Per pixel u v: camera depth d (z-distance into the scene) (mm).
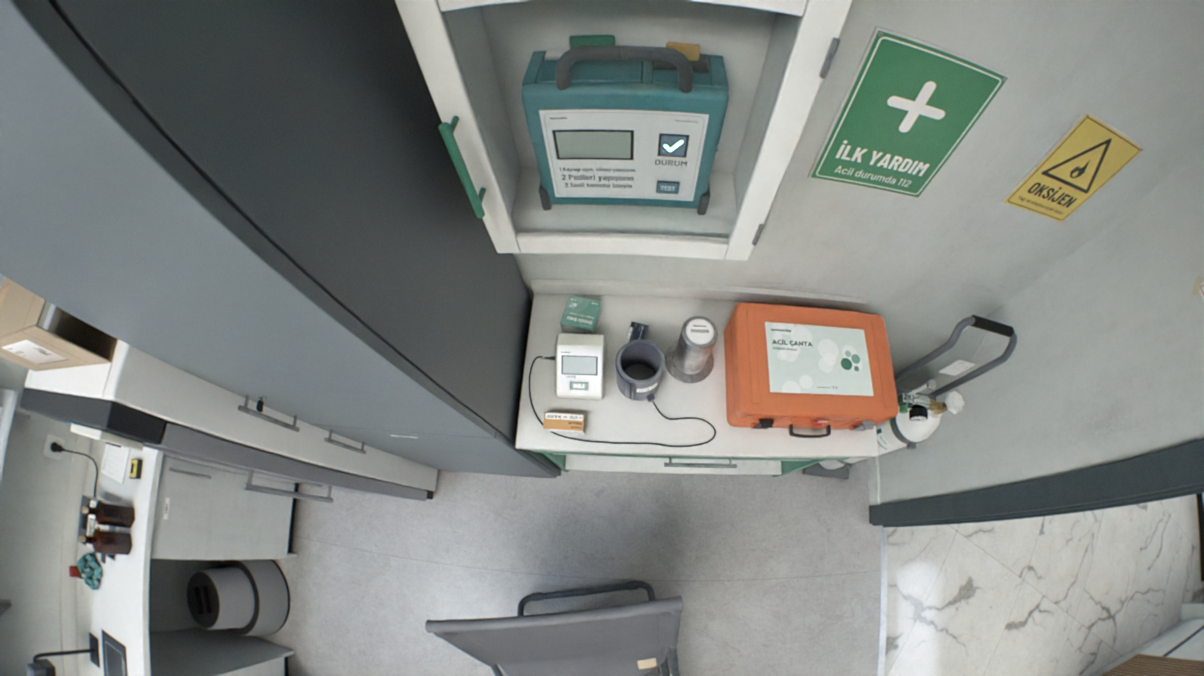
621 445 1020
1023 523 1746
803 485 1820
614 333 1107
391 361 476
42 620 524
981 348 1140
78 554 755
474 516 1756
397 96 398
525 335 1135
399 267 474
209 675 969
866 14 395
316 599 1596
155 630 1067
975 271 910
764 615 1647
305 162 281
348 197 353
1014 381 992
